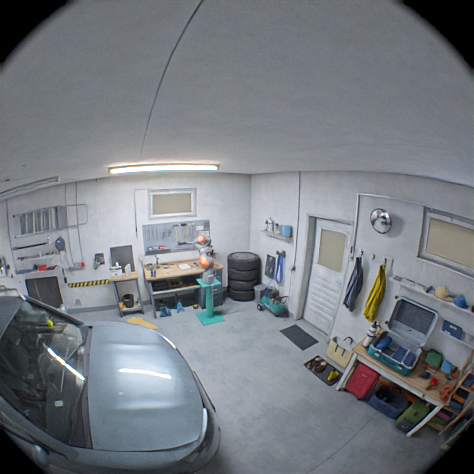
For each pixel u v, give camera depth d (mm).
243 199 4575
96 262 3253
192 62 378
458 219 1081
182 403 1125
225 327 3528
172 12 154
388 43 136
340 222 2817
